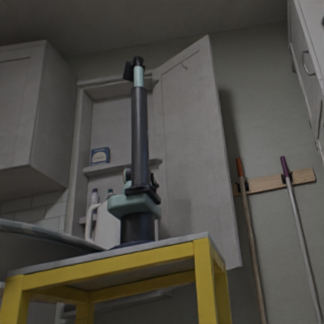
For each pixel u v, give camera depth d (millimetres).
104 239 1387
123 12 2226
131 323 1656
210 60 1883
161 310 1675
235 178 1971
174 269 1187
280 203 1893
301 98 2206
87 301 1179
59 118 2031
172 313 1667
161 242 927
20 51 2028
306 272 1671
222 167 1597
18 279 882
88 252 1134
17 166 1694
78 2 2115
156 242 927
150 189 1071
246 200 1832
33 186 1881
